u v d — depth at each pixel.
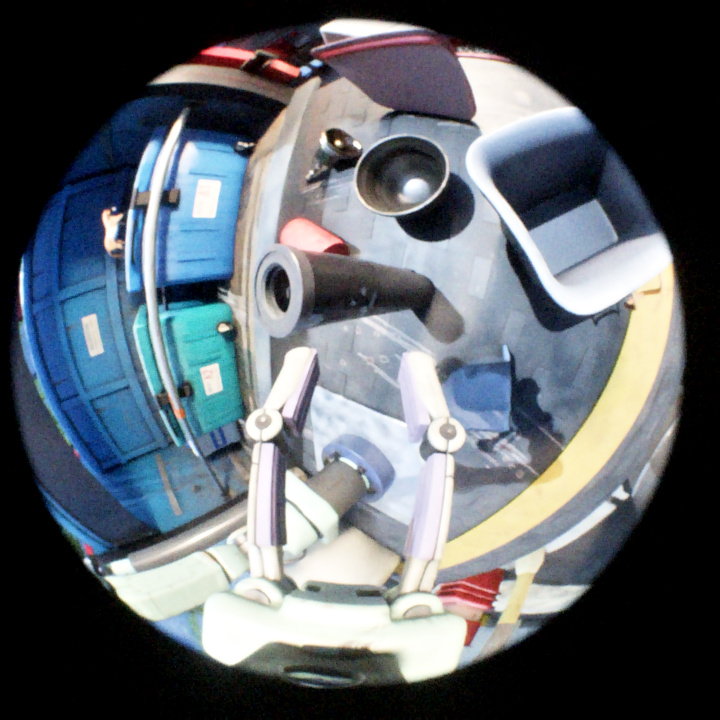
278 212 0.400
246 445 1.144
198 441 0.883
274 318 0.111
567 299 0.069
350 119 0.213
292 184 0.349
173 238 0.403
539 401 0.183
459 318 0.236
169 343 0.530
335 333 0.381
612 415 0.096
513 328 0.192
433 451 0.053
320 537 0.256
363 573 0.393
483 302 0.211
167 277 0.443
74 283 0.292
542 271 0.074
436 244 0.225
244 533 0.201
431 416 0.060
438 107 0.111
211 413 0.754
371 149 0.162
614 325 0.092
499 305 0.198
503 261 0.180
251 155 0.423
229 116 0.270
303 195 0.338
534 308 0.170
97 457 0.505
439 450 0.051
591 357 0.124
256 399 0.743
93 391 0.509
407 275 0.186
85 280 0.350
